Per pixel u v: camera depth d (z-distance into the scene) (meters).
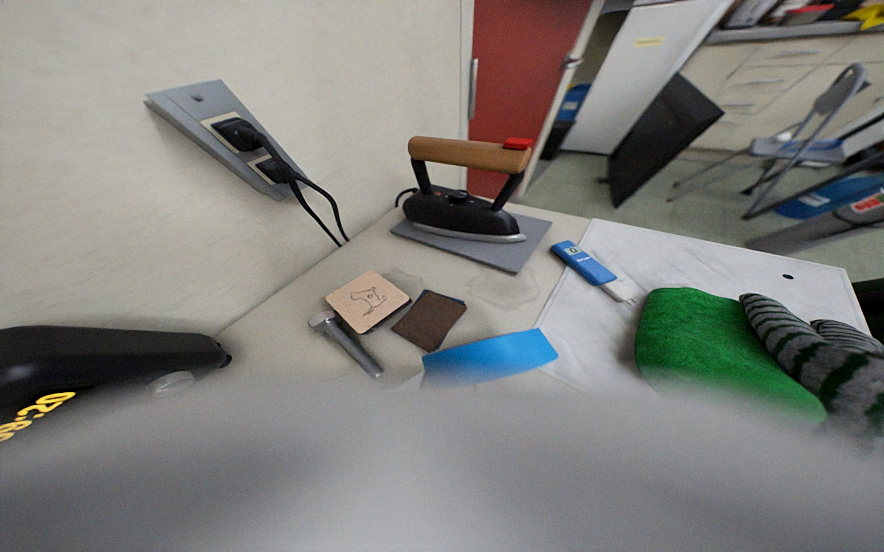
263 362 0.248
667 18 1.252
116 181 0.162
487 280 0.290
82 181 0.151
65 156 0.141
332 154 0.283
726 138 1.613
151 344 0.193
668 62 1.389
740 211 1.408
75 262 0.168
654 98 1.489
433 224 0.331
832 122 1.338
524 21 0.451
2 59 0.113
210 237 0.229
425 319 0.258
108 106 0.143
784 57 1.223
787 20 1.137
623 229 0.322
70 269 0.168
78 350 0.151
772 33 1.163
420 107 0.357
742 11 1.204
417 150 0.238
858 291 0.456
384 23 0.245
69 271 0.169
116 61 0.137
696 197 1.544
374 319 0.243
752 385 0.142
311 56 0.211
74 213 0.156
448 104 0.407
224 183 0.213
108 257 0.180
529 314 0.251
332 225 0.351
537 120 0.906
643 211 1.508
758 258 0.266
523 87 0.624
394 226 0.390
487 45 0.403
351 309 0.255
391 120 0.326
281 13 0.180
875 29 1.037
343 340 0.233
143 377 0.177
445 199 0.303
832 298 0.225
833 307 0.220
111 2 0.126
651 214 1.480
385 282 0.277
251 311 0.298
